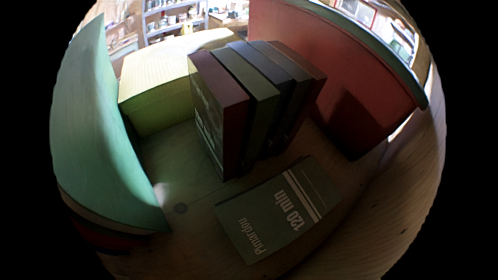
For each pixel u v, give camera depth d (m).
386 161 0.300
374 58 0.177
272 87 0.148
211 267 0.182
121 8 1.014
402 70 0.125
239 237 0.182
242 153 0.217
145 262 0.151
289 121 0.231
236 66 0.161
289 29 0.304
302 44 0.300
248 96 0.136
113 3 0.774
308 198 0.225
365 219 0.174
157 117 0.285
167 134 0.316
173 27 1.635
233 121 0.147
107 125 0.137
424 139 0.128
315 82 0.174
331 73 0.277
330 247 0.182
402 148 0.238
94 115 0.102
